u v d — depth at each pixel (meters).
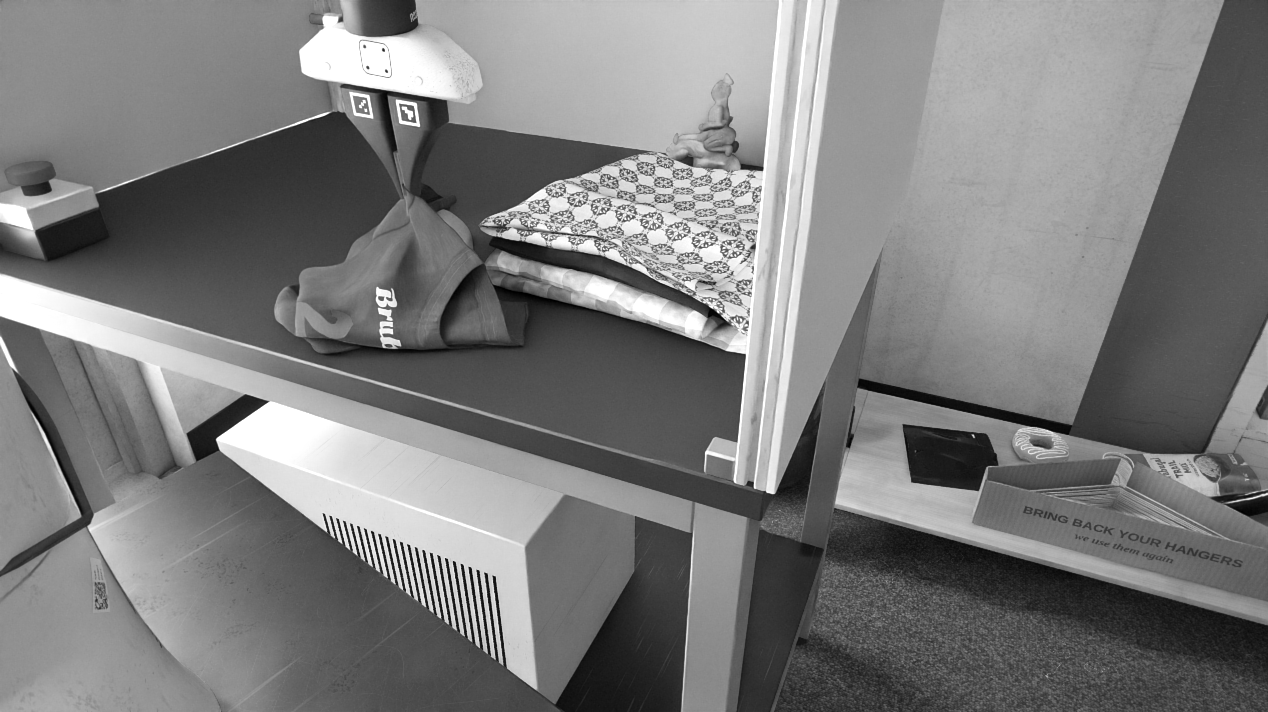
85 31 0.862
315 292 0.643
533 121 1.110
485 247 0.787
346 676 0.384
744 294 0.634
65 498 0.279
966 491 1.477
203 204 0.883
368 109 0.601
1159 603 1.411
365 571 0.442
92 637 0.281
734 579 0.542
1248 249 1.466
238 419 1.768
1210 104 1.382
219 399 1.711
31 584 0.254
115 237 0.804
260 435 0.942
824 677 1.280
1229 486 1.436
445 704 0.372
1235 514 1.289
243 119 1.077
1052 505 1.323
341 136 1.108
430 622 0.413
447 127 1.148
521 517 0.827
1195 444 1.679
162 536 0.463
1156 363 1.631
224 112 1.047
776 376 0.438
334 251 0.777
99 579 0.291
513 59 1.076
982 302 1.647
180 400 1.619
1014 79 1.427
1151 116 1.370
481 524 0.818
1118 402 1.702
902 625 1.370
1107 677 1.280
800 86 0.358
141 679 0.307
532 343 0.629
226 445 0.933
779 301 0.415
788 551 1.201
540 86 1.079
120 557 0.449
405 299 0.633
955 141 1.518
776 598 1.123
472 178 0.961
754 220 0.736
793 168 0.378
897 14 0.515
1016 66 1.416
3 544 0.242
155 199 0.896
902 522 1.410
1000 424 1.657
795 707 1.234
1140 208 1.446
